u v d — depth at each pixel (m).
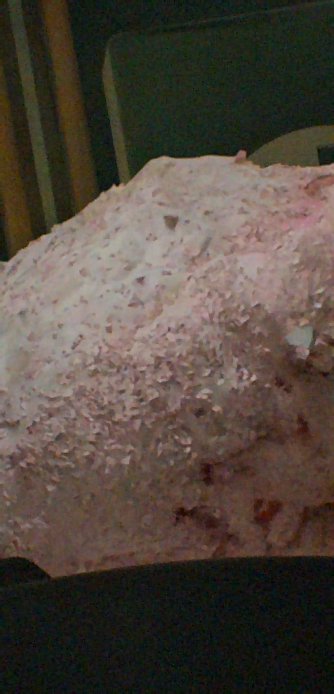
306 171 0.176
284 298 0.153
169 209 0.165
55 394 0.148
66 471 0.146
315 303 0.153
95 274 0.161
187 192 0.172
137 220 0.164
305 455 0.156
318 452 0.156
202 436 0.151
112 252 0.162
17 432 0.148
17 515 0.147
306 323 0.153
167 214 0.164
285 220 0.162
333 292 0.154
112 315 0.157
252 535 0.161
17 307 0.164
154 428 0.148
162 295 0.158
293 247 0.155
